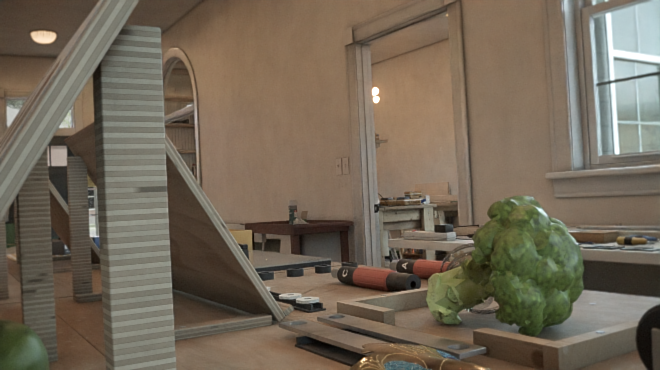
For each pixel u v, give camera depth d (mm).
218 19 6301
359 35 4229
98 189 303
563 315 628
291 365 583
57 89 263
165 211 307
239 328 753
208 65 6564
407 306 834
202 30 6680
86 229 1054
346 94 4406
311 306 847
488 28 3266
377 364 422
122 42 299
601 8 2794
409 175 9686
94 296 1037
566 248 633
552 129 2924
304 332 656
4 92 8383
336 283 1118
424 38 8800
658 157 2595
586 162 2884
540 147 3012
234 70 6007
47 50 8339
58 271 1517
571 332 653
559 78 2890
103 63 294
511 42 3139
